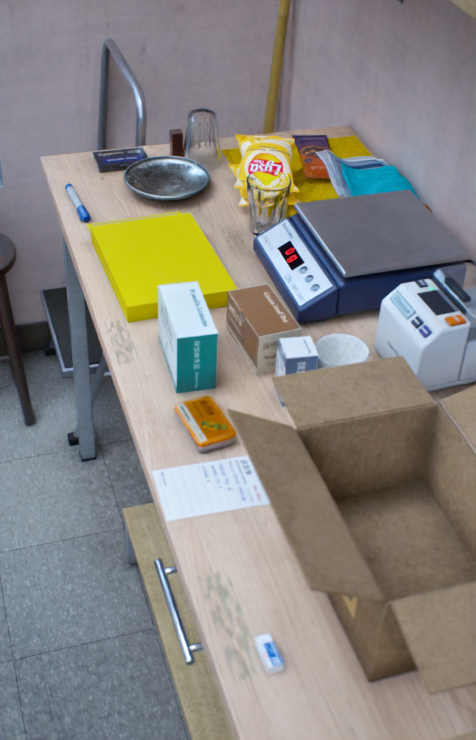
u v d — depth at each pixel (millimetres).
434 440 1300
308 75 2449
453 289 1480
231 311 1577
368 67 2115
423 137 1928
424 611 1019
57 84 2462
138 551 2129
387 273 1632
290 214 1922
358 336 1619
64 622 2181
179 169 2026
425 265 1632
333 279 1624
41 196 2638
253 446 1130
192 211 1920
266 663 1111
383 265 1612
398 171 2057
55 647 2130
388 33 2000
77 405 2465
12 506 2446
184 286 1530
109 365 1563
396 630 1057
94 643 2141
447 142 1842
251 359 1533
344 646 1146
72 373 2505
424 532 1283
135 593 2249
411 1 1888
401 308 1495
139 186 1974
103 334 1600
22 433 2654
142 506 2232
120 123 2575
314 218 1724
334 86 2305
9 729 1975
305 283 1644
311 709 1080
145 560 2110
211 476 1354
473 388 1274
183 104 2594
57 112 2507
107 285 1711
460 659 989
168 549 2136
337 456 1278
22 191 2613
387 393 1285
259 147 1938
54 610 2205
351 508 1312
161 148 2127
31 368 2871
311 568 994
